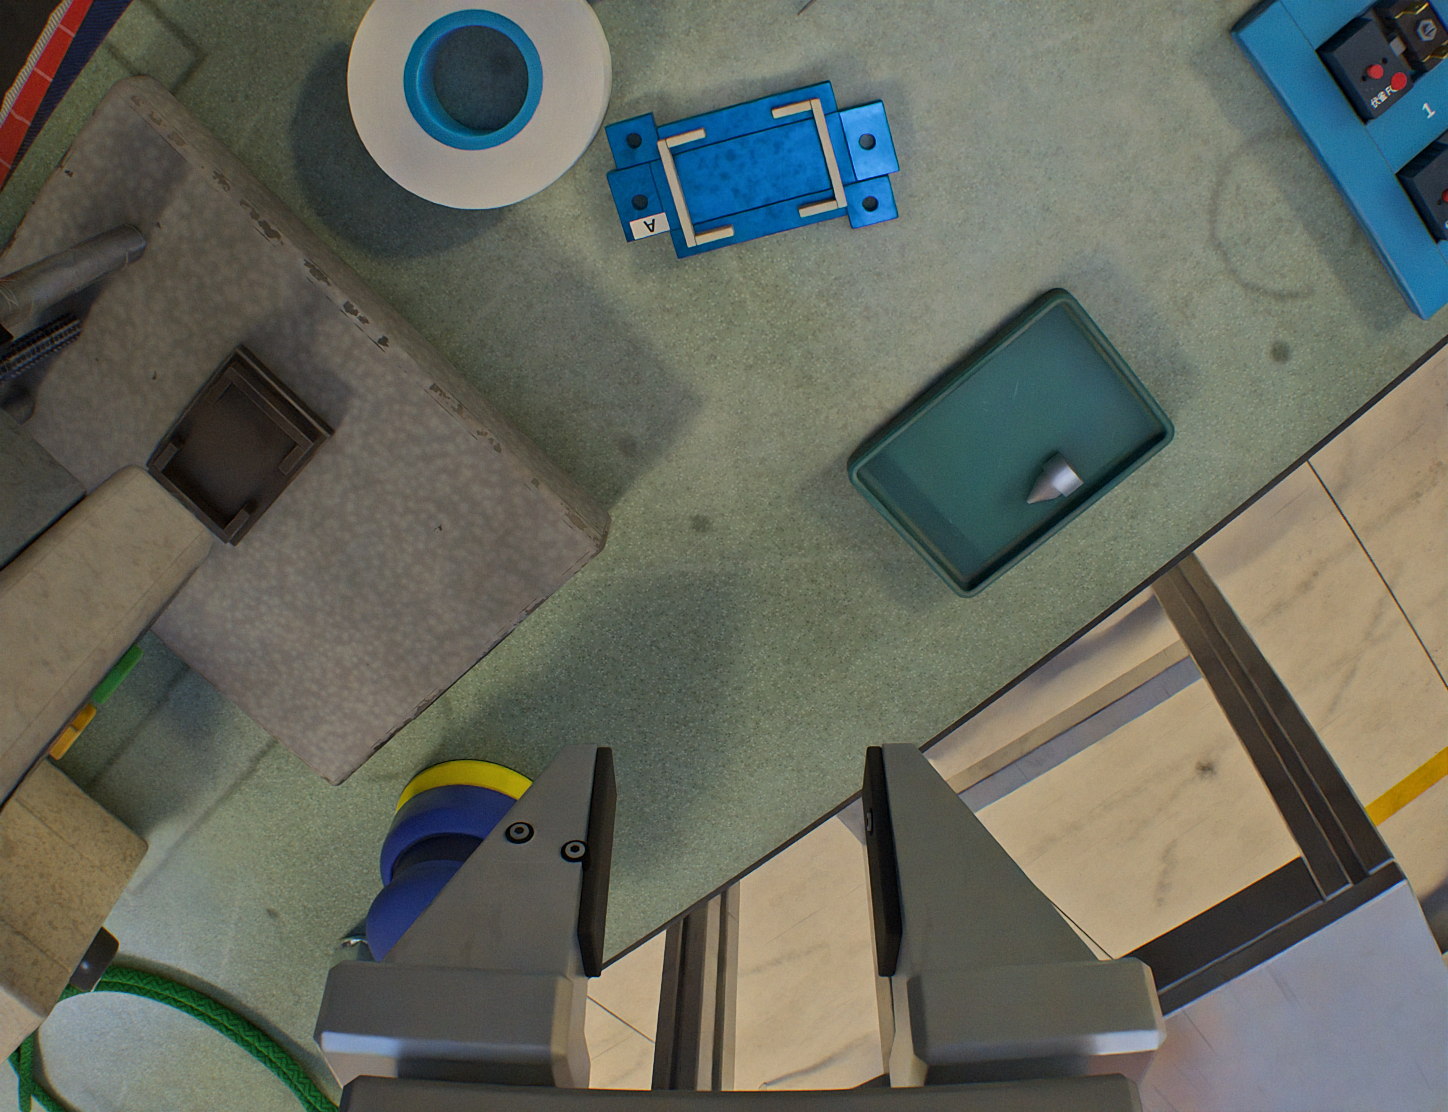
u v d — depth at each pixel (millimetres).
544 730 473
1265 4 336
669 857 501
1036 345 393
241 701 431
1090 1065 115
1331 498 1254
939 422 406
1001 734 1403
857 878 1509
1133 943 1560
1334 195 367
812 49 355
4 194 377
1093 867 1496
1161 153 365
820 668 456
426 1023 116
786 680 459
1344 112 344
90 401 378
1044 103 360
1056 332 390
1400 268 366
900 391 406
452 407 377
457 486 389
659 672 459
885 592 441
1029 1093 104
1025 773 1259
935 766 1426
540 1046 114
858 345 399
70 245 353
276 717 434
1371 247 374
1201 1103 548
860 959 1577
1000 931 129
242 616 414
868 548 433
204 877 520
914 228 380
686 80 361
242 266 356
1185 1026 519
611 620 449
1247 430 407
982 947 127
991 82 358
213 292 360
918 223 380
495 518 394
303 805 496
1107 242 379
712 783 482
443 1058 114
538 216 382
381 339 368
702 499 426
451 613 411
